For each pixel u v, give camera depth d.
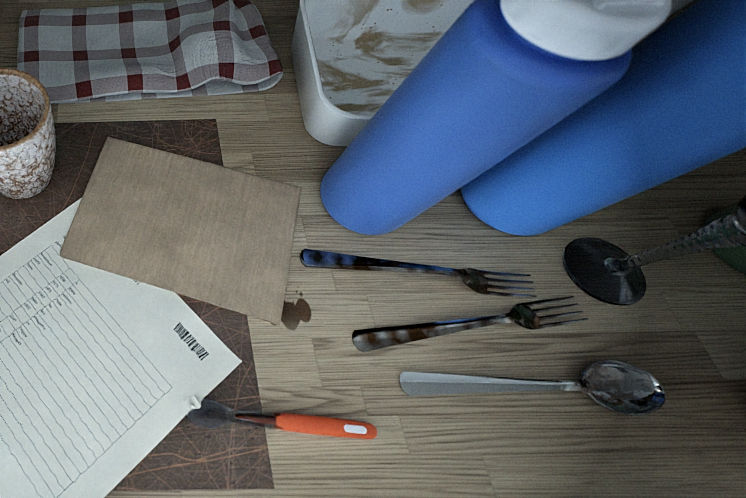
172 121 0.444
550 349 0.337
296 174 0.414
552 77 0.208
